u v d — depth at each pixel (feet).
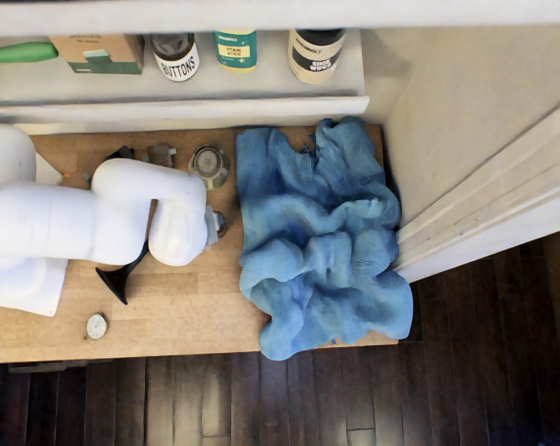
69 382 5.805
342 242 2.868
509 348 6.044
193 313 2.992
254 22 0.566
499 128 1.729
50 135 3.213
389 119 3.213
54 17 0.539
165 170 1.938
